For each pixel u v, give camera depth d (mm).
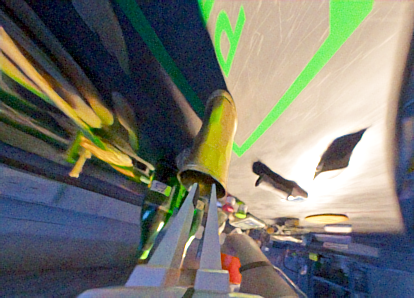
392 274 1954
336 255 1193
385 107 138
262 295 173
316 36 109
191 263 730
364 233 455
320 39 110
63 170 460
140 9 123
